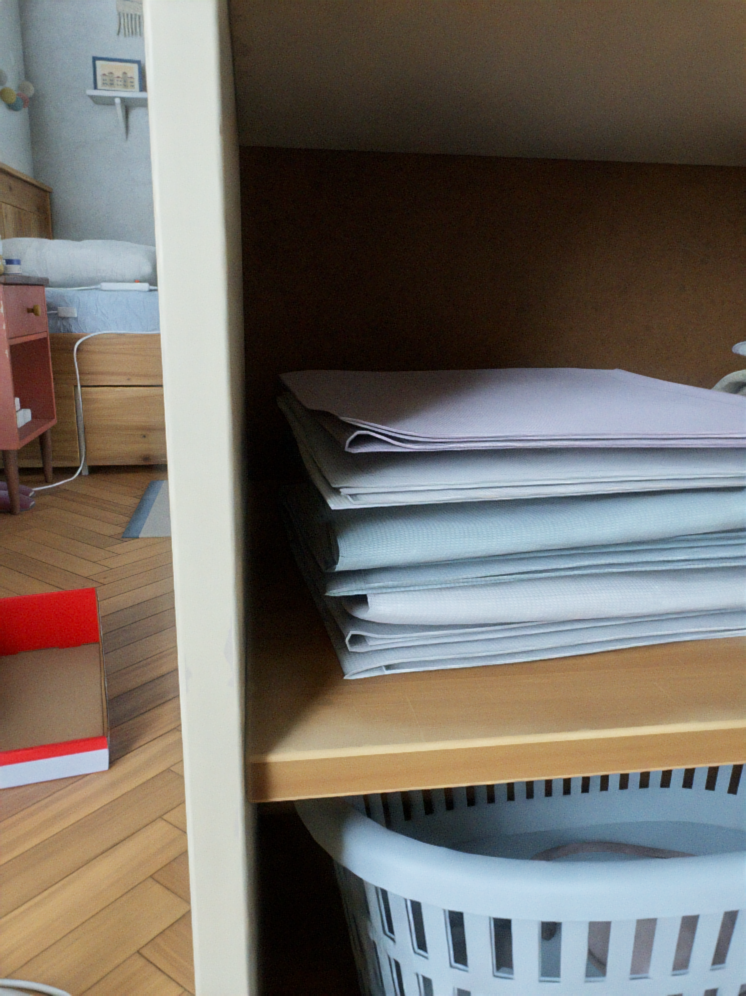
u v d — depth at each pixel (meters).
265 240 0.592
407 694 0.301
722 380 0.532
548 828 0.661
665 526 0.316
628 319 0.650
